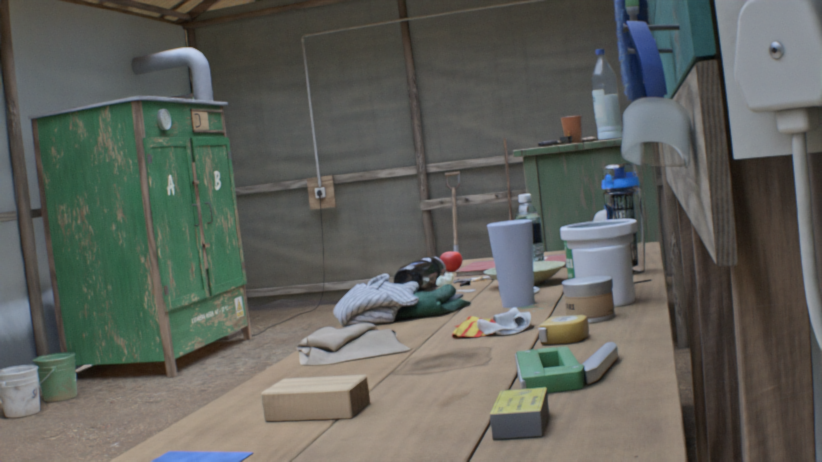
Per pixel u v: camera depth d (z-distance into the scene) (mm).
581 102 8103
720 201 848
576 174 3258
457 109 8363
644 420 1030
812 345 1128
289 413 1219
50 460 4307
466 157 8382
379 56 8492
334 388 1207
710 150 847
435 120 8414
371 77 8524
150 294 6092
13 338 6019
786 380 893
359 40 8521
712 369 1800
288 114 8750
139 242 6079
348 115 8607
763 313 894
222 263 6953
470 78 8318
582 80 8079
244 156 8889
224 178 7128
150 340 6122
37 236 6396
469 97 8331
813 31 357
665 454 905
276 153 8808
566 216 3279
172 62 7778
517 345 1543
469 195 8409
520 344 1548
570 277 2015
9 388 5288
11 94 6099
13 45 6287
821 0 364
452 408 1193
